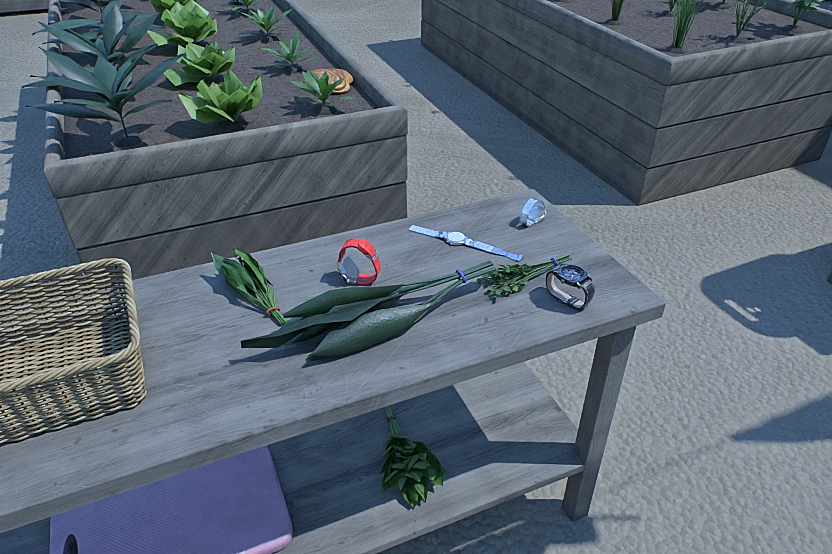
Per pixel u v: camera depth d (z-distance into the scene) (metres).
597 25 2.515
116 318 1.044
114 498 1.244
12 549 1.195
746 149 2.600
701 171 2.566
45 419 0.855
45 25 1.988
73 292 0.997
